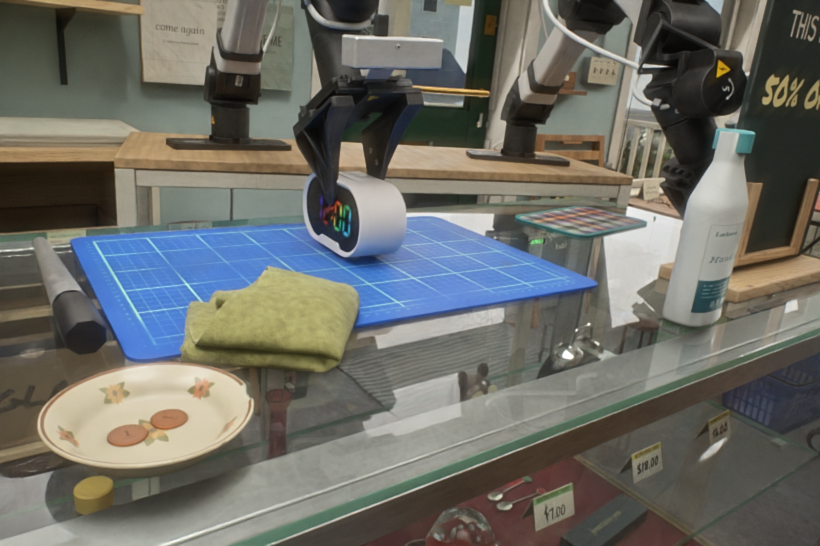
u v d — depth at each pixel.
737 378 0.517
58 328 0.420
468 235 0.789
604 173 1.197
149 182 0.924
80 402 0.331
